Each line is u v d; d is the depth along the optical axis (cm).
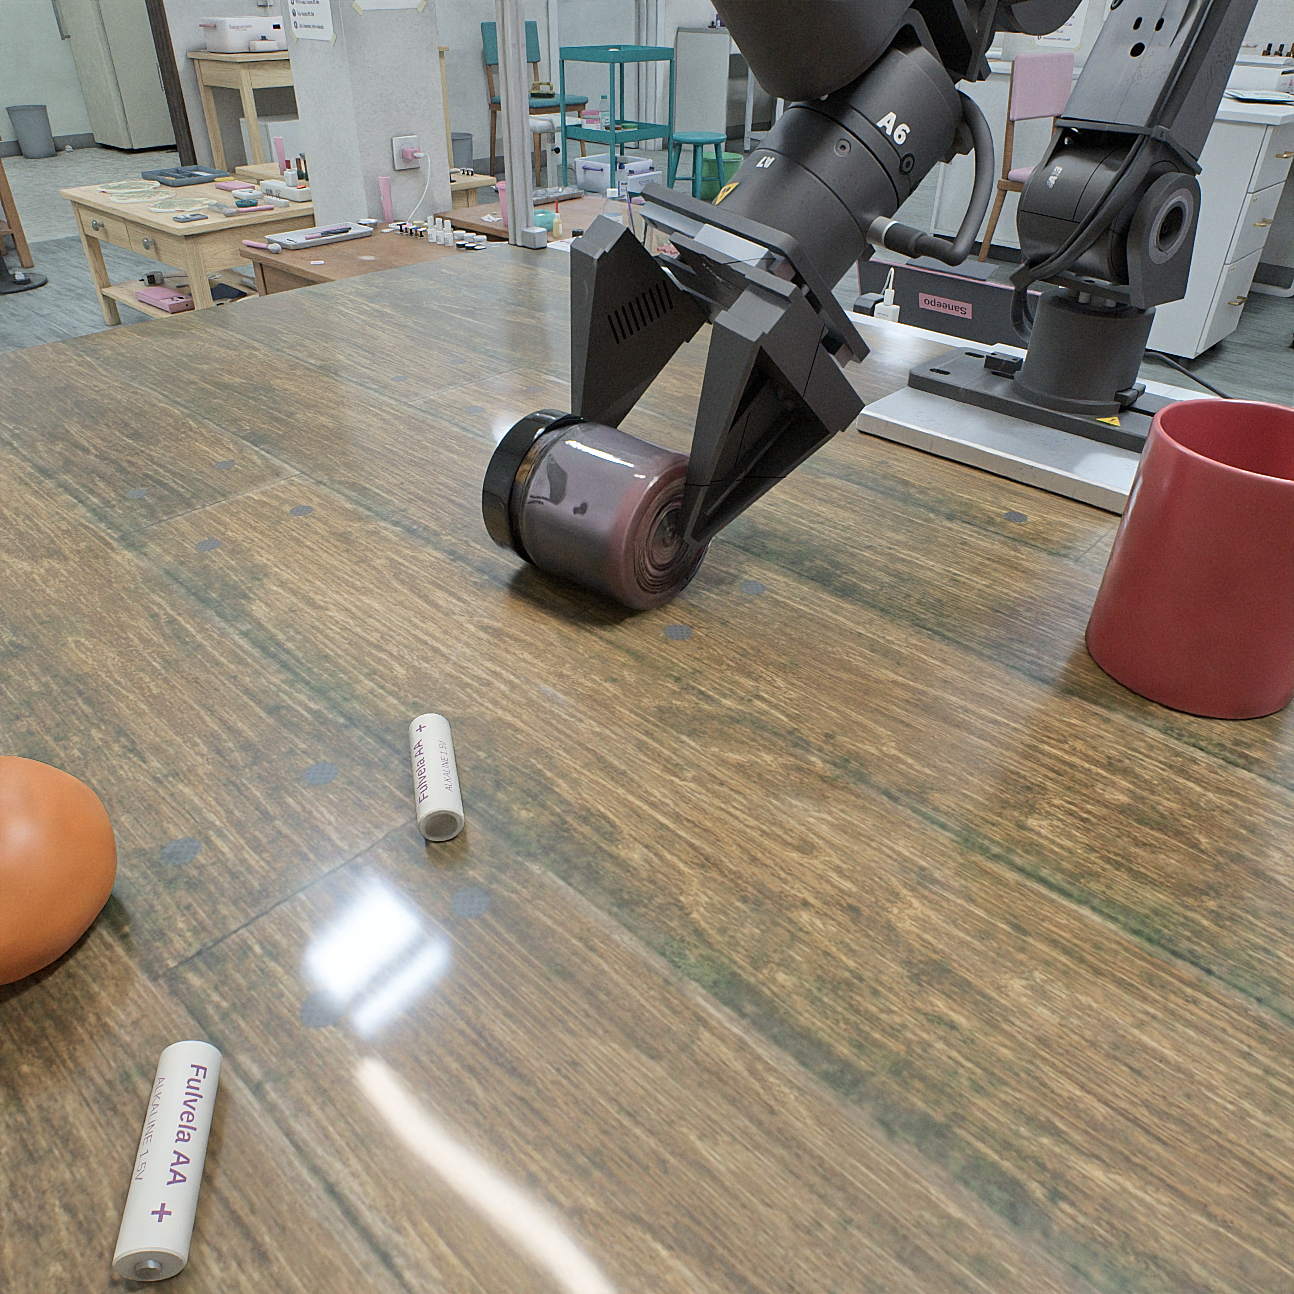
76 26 654.3
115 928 28.0
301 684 37.8
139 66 663.7
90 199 305.1
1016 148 411.0
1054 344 55.2
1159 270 50.6
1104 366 54.4
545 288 86.0
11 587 43.5
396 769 33.8
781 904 29.0
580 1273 20.6
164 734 35.2
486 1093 24.0
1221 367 317.8
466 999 26.2
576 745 34.9
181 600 42.7
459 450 56.4
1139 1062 24.8
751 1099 23.9
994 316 192.6
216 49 450.9
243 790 32.8
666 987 26.6
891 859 30.5
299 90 272.2
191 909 28.6
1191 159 49.2
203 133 481.1
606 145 726.3
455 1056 24.8
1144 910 28.9
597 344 43.9
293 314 79.0
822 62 34.8
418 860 30.3
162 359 69.6
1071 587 44.4
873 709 36.8
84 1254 20.7
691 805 32.5
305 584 43.9
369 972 26.9
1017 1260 20.8
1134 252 49.1
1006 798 32.9
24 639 40.1
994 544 47.7
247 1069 24.4
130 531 48.0
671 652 39.8
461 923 28.3
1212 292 297.3
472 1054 24.9
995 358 61.6
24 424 59.4
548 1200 21.9
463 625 41.3
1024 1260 20.8
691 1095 24.0
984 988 26.6
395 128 269.6
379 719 36.0
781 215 37.7
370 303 81.7
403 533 48.0
